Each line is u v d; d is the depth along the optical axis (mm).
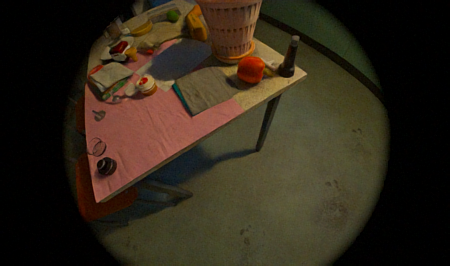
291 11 1509
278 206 944
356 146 1067
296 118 1229
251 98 429
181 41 608
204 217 954
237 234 892
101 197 332
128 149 387
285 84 443
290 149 1112
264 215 928
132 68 557
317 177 1000
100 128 432
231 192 1012
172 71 515
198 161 1135
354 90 1318
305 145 1115
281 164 1068
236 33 399
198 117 413
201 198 1011
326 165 1030
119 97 464
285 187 994
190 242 890
